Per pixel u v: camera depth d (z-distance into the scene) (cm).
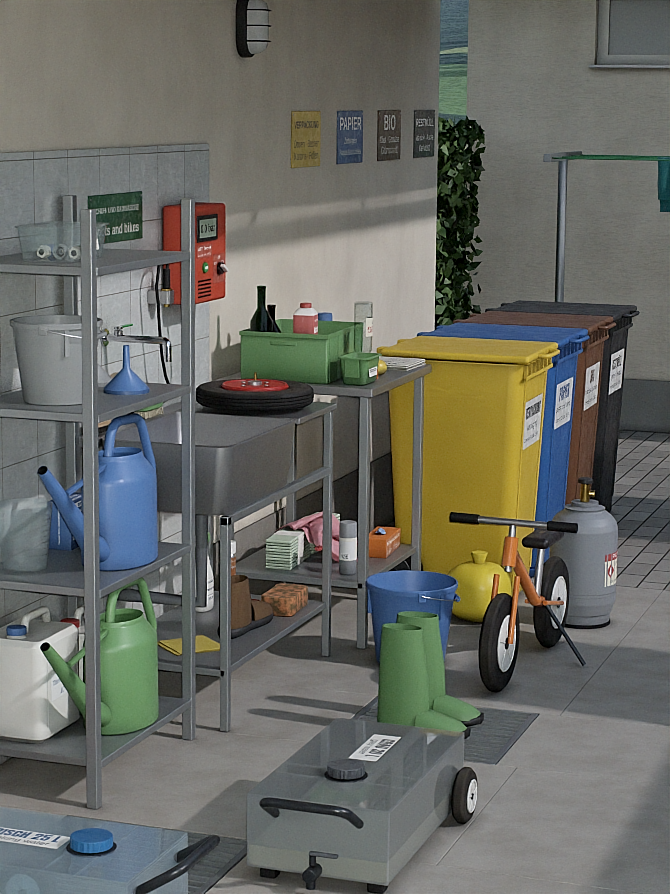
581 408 805.5
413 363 697.7
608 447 867.4
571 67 1092.7
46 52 547.5
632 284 1099.9
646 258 1095.2
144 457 537.2
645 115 1083.5
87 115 573.0
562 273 1064.3
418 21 858.6
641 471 989.2
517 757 557.9
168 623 625.1
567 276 1111.1
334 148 769.7
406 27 843.6
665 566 788.2
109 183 587.3
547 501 766.4
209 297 634.3
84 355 495.1
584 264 1107.0
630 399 1108.6
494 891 463.5
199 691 616.7
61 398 512.7
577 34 1088.8
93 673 508.0
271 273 716.1
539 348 724.5
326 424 644.0
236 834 497.6
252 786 532.3
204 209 626.0
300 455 756.4
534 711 600.0
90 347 494.2
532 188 1110.0
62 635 532.8
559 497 785.4
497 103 1109.1
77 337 508.1
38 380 511.8
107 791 527.4
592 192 1099.4
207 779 537.4
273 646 668.0
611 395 860.8
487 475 715.4
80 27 565.4
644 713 599.1
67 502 504.1
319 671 639.5
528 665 648.6
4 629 534.8
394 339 856.0
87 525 502.1
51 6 548.5
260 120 696.8
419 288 885.1
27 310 545.2
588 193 1100.2
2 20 523.8
